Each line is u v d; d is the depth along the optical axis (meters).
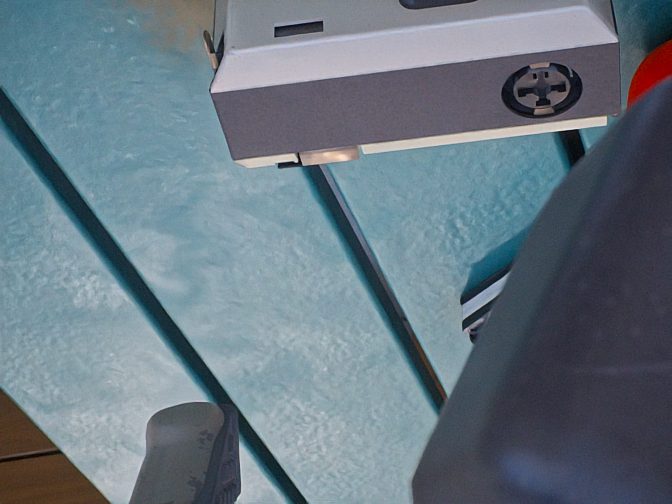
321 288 0.584
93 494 1.626
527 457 0.070
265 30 0.401
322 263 0.571
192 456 0.218
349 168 0.529
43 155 0.533
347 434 0.669
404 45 0.398
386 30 0.395
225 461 0.224
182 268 0.572
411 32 0.394
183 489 0.210
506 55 0.402
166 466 0.217
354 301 0.591
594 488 0.070
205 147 0.519
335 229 0.556
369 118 0.420
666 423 0.071
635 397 0.071
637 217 0.074
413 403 0.650
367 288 0.585
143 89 0.496
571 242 0.075
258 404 0.648
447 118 0.420
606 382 0.071
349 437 0.671
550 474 0.070
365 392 0.642
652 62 0.465
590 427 0.071
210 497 0.210
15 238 0.556
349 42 0.397
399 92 0.412
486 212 0.549
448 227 0.556
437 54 0.401
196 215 0.548
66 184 0.546
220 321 0.600
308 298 0.589
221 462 0.220
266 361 0.623
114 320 0.598
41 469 1.662
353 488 0.707
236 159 0.432
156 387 0.637
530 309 0.076
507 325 0.082
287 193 0.539
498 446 0.071
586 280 0.073
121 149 0.519
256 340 0.611
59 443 0.671
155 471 0.217
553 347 0.072
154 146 0.518
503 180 0.535
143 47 0.481
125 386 0.636
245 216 0.549
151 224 0.551
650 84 0.461
